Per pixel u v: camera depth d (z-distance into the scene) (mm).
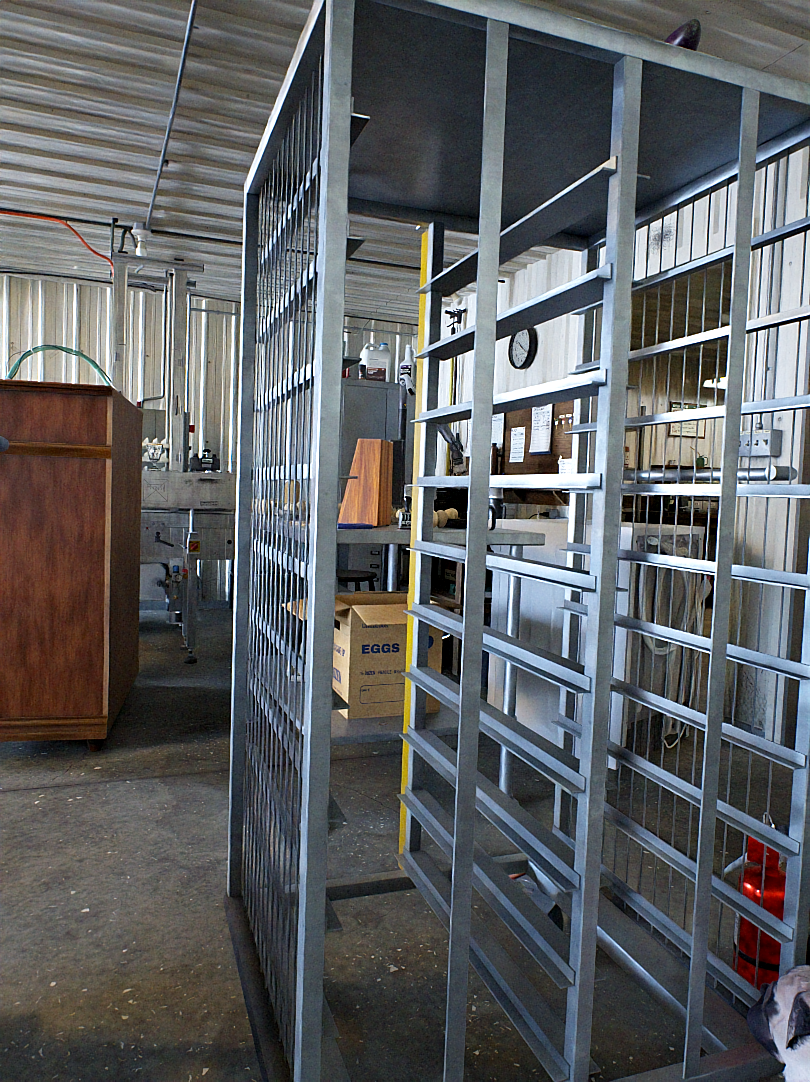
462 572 4067
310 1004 838
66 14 2406
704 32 2380
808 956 1305
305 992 835
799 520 2929
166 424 4618
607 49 884
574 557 1635
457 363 5846
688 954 1246
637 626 1416
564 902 1500
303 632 955
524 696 3035
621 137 898
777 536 3034
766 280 3118
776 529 3039
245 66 2640
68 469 2645
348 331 6307
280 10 2351
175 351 4295
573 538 1632
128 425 3088
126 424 3028
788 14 2274
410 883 1552
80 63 2655
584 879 949
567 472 4378
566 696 1651
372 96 1058
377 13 872
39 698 2672
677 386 7570
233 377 5994
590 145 1181
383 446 2316
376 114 1109
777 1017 971
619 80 902
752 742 1150
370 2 853
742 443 3140
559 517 4446
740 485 1181
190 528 4209
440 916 1332
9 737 2627
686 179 1292
